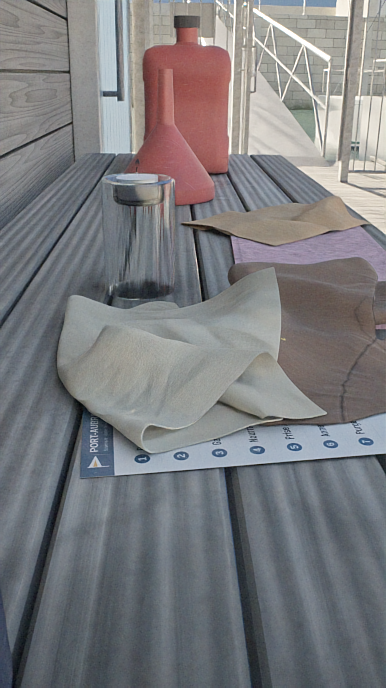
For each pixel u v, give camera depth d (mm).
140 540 276
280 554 269
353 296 490
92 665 215
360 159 11309
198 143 1233
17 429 360
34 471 322
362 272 564
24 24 1073
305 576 257
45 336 487
